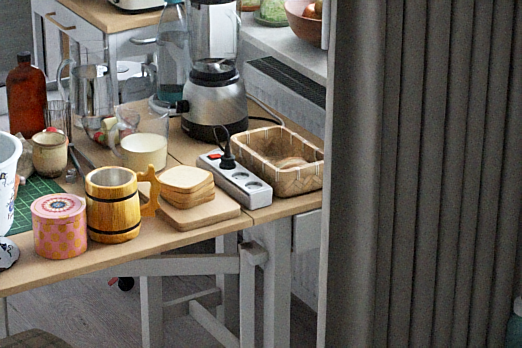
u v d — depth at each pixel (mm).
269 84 3635
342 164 2351
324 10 2199
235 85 3201
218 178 3009
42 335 3009
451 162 2430
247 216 2895
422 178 2416
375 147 2294
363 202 2345
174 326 3898
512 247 2599
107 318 3935
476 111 2415
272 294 3025
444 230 2491
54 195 2774
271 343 3084
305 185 2973
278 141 3161
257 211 2915
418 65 2297
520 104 2460
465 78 2366
